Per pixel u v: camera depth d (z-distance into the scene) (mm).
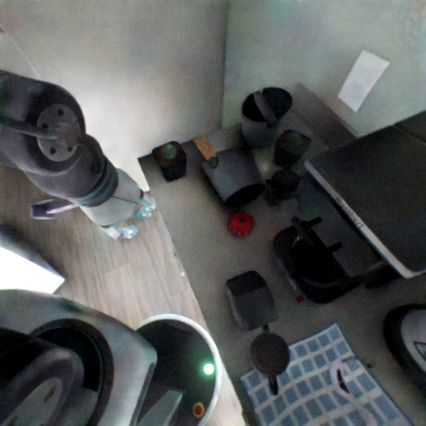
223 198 651
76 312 323
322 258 353
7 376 171
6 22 877
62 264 1594
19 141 141
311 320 553
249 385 493
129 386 280
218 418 1171
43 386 189
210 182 762
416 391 496
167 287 1500
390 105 610
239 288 505
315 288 546
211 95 1423
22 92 139
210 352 1109
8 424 173
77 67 1020
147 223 1732
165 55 1132
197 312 1422
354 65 650
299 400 480
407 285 586
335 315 557
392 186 327
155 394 871
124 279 1533
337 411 474
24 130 136
